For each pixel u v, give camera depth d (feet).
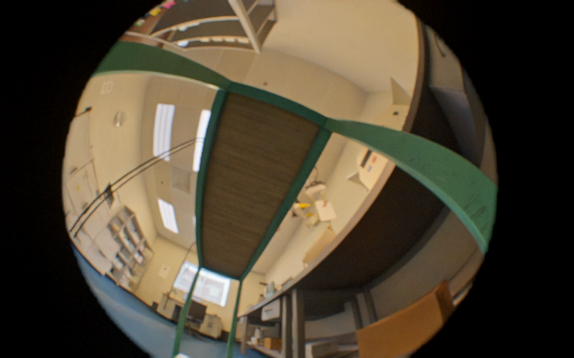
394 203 1.201
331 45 2.819
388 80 3.065
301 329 1.390
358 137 0.516
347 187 5.723
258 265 12.590
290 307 2.151
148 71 0.179
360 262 1.761
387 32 0.904
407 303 1.188
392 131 0.324
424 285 1.084
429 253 1.406
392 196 1.157
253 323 4.880
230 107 1.010
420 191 1.127
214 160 1.235
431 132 0.781
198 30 1.520
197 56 4.403
